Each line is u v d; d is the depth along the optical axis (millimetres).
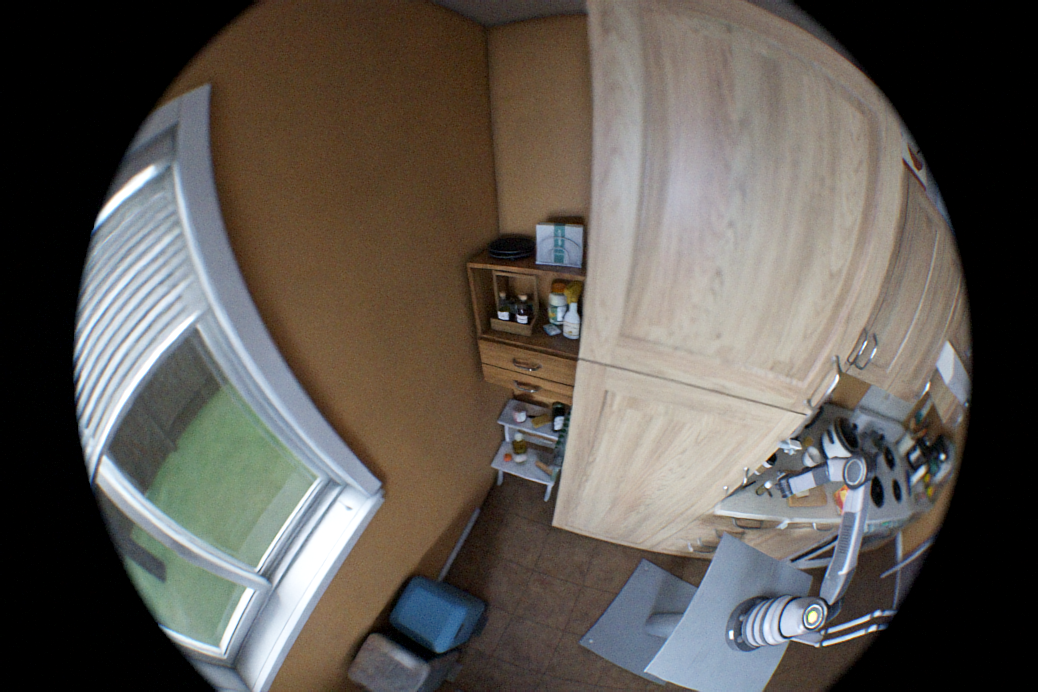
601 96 257
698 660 340
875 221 126
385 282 618
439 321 875
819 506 560
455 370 1040
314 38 133
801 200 212
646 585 1150
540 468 1591
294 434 520
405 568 905
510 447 1713
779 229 262
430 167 620
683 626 452
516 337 1069
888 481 402
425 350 841
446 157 659
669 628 723
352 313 547
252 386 399
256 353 330
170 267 146
